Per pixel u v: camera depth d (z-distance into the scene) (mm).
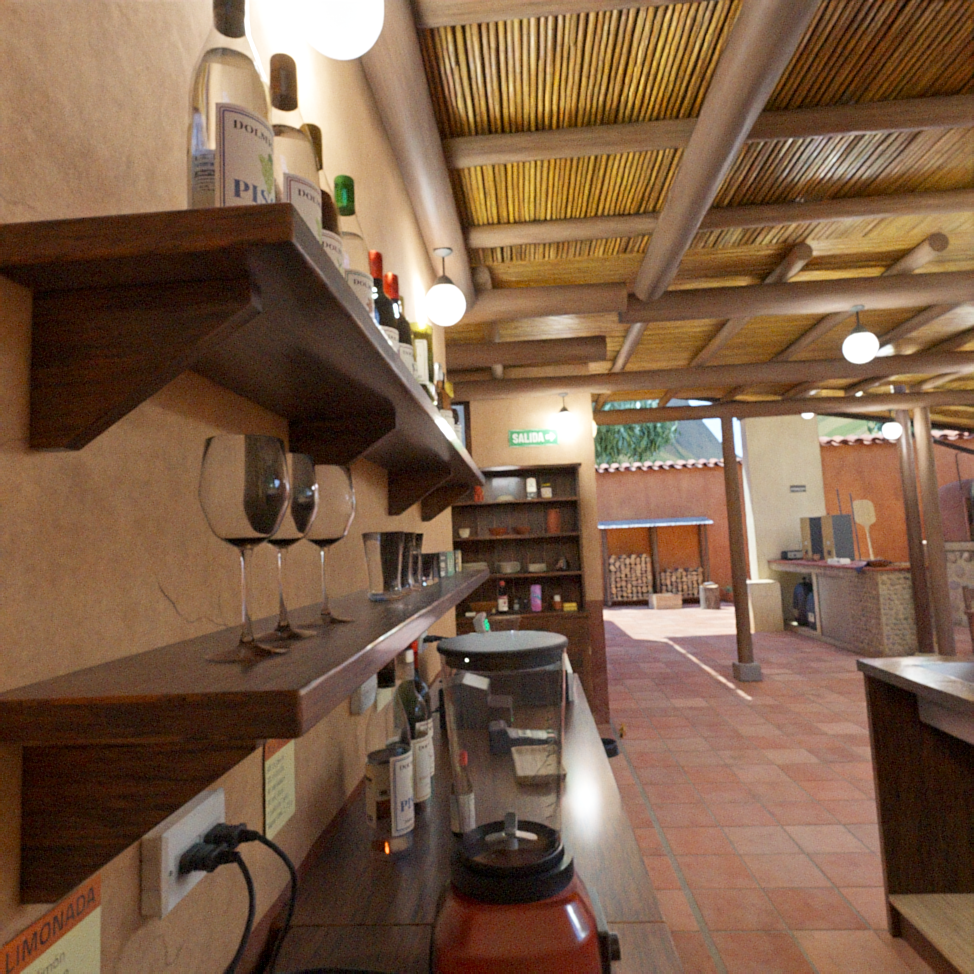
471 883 655
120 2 633
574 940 627
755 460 9839
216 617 762
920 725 2270
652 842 2988
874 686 2291
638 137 2140
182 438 706
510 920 633
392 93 1628
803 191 2671
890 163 2500
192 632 707
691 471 13738
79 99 565
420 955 783
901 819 2247
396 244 2045
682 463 13652
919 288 3283
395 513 1727
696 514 13651
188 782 455
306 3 1051
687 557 13584
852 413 10314
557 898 646
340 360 711
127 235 442
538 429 5150
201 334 484
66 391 487
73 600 526
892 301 3317
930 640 6394
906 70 1989
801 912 2388
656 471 13785
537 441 5142
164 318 487
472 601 5052
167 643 658
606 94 2076
